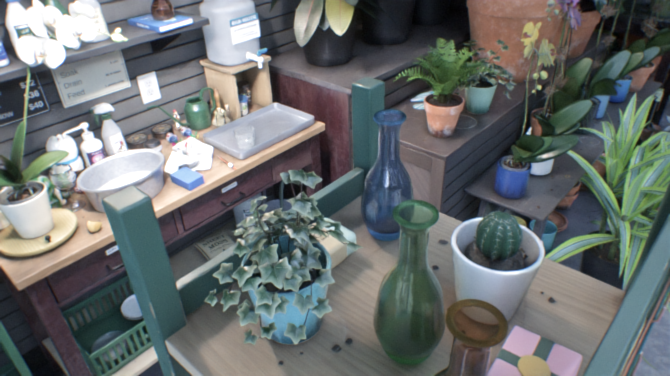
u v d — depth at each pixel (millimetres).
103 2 1839
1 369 1955
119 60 1939
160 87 2134
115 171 1791
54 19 1363
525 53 1675
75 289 1562
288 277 357
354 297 462
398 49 2534
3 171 1410
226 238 2487
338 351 410
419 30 2807
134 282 403
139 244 375
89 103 1921
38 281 1460
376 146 577
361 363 400
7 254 1465
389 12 2484
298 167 2182
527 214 2066
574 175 2295
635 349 319
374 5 2353
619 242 2403
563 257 2033
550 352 355
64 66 1795
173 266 2392
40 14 1345
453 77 1910
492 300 402
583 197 3074
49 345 2016
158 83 2112
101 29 1687
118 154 1784
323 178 2522
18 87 1707
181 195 1735
